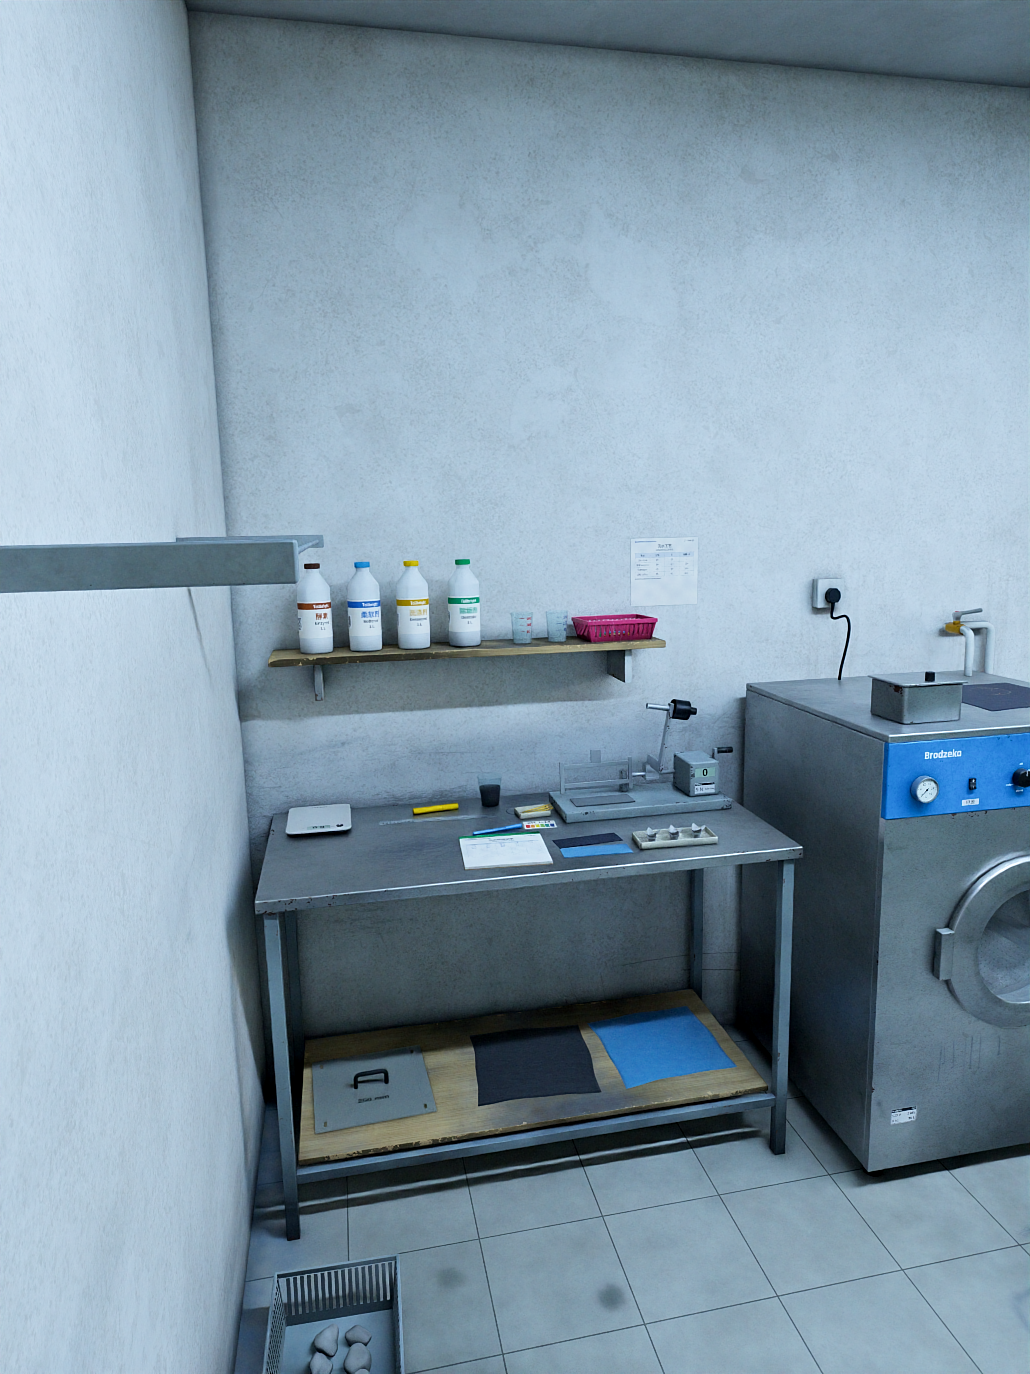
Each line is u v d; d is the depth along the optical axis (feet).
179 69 6.470
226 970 6.347
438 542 8.157
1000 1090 7.269
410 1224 6.932
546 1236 6.787
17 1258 2.347
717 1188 7.242
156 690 4.489
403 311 7.778
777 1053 7.453
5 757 2.454
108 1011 3.321
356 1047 8.301
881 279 8.644
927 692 6.836
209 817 5.959
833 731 7.269
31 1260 2.443
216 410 7.532
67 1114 2.802
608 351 8.204
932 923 6.868
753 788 8.761
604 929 9.130
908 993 6.925
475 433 8.071
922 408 8.949
